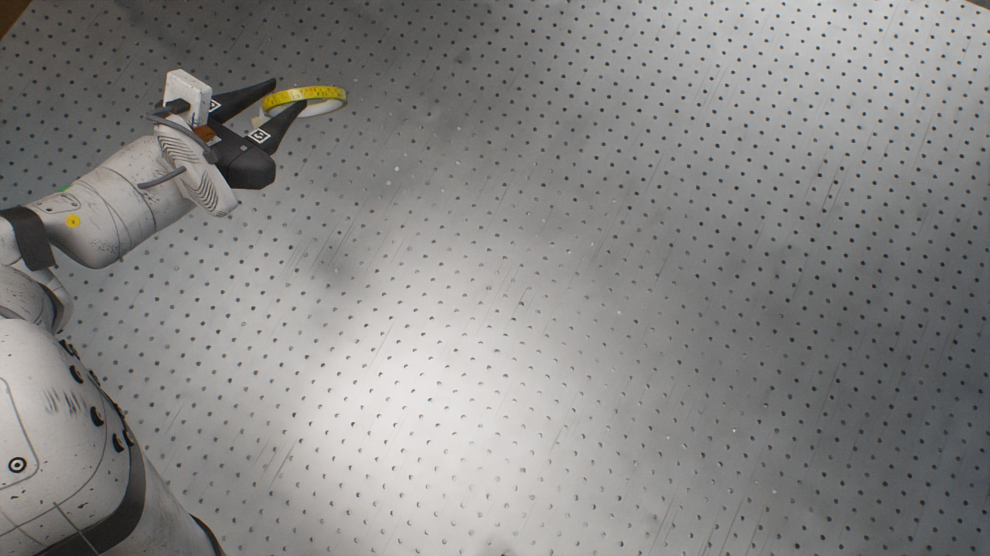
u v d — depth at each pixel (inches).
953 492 37.17
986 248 40.72
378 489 37.04
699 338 39.21
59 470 10.20
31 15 44.25
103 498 10.95
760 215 41.09
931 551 36.41
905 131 42.53
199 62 43.47
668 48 43.90
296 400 38.21
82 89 42.95
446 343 39.05
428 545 36.35
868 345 39.16
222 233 40.63
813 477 37.32
